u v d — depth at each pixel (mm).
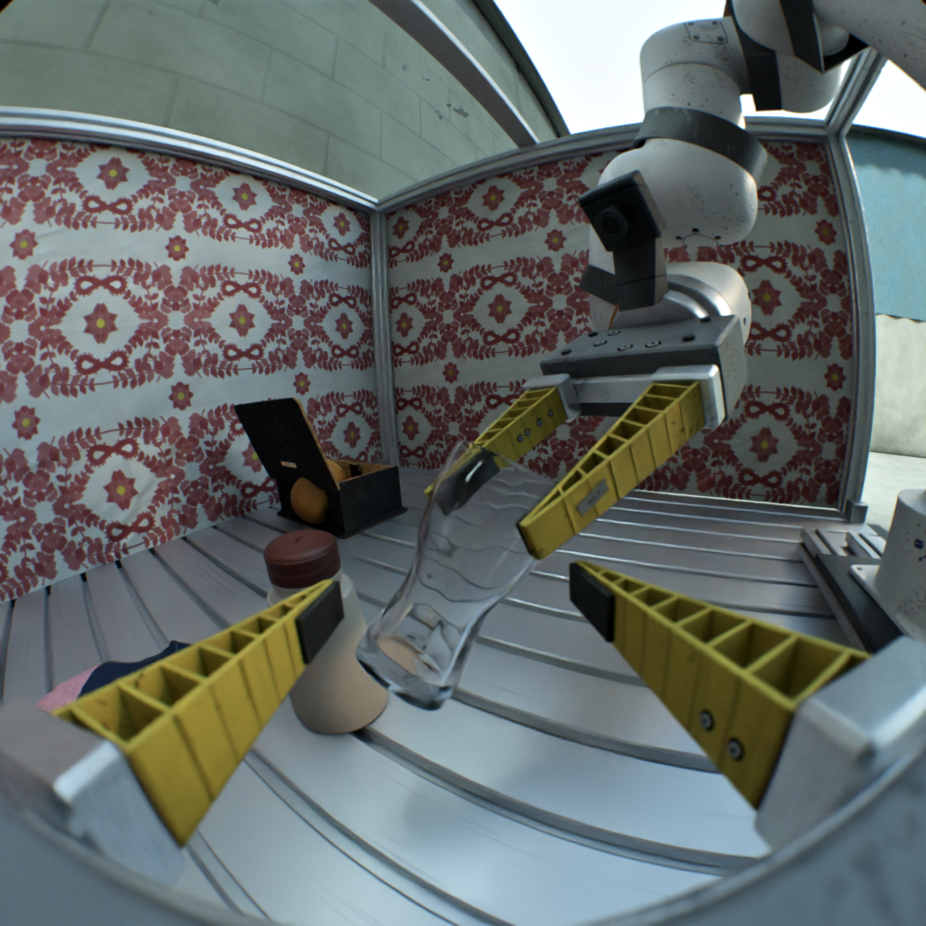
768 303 400
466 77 318
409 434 800
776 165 320
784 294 383
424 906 80
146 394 384
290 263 552
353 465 554
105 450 340
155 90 290
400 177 886
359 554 398
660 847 93
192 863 76
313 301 611
